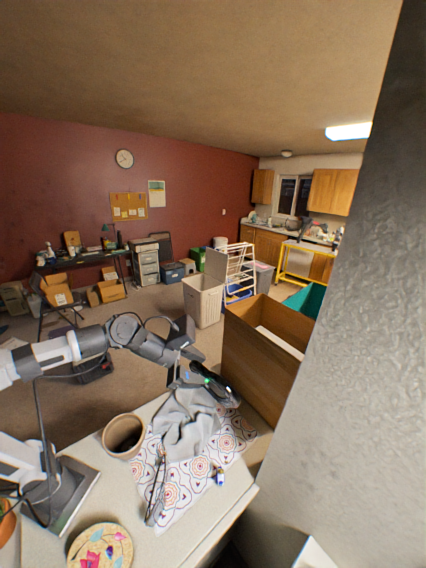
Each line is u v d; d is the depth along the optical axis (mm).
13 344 2022
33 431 1288
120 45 1024
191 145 3440
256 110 1898
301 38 923
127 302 2991
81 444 537
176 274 3631
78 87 1482
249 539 658
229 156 4033
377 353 196
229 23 863
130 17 837
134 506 428
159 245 3720
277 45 988
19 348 294
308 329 648
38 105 1788
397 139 143
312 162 3710
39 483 335
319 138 2635
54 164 2366
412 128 134
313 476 314
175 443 549
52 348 309
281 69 1200
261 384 615
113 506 424
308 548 345
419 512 194
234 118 2162
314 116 1910
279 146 3334
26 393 1540
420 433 179
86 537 344
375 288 185
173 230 3891
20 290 2426
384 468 216
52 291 1892
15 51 1031
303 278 3720
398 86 133
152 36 959
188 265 4000
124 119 2264
